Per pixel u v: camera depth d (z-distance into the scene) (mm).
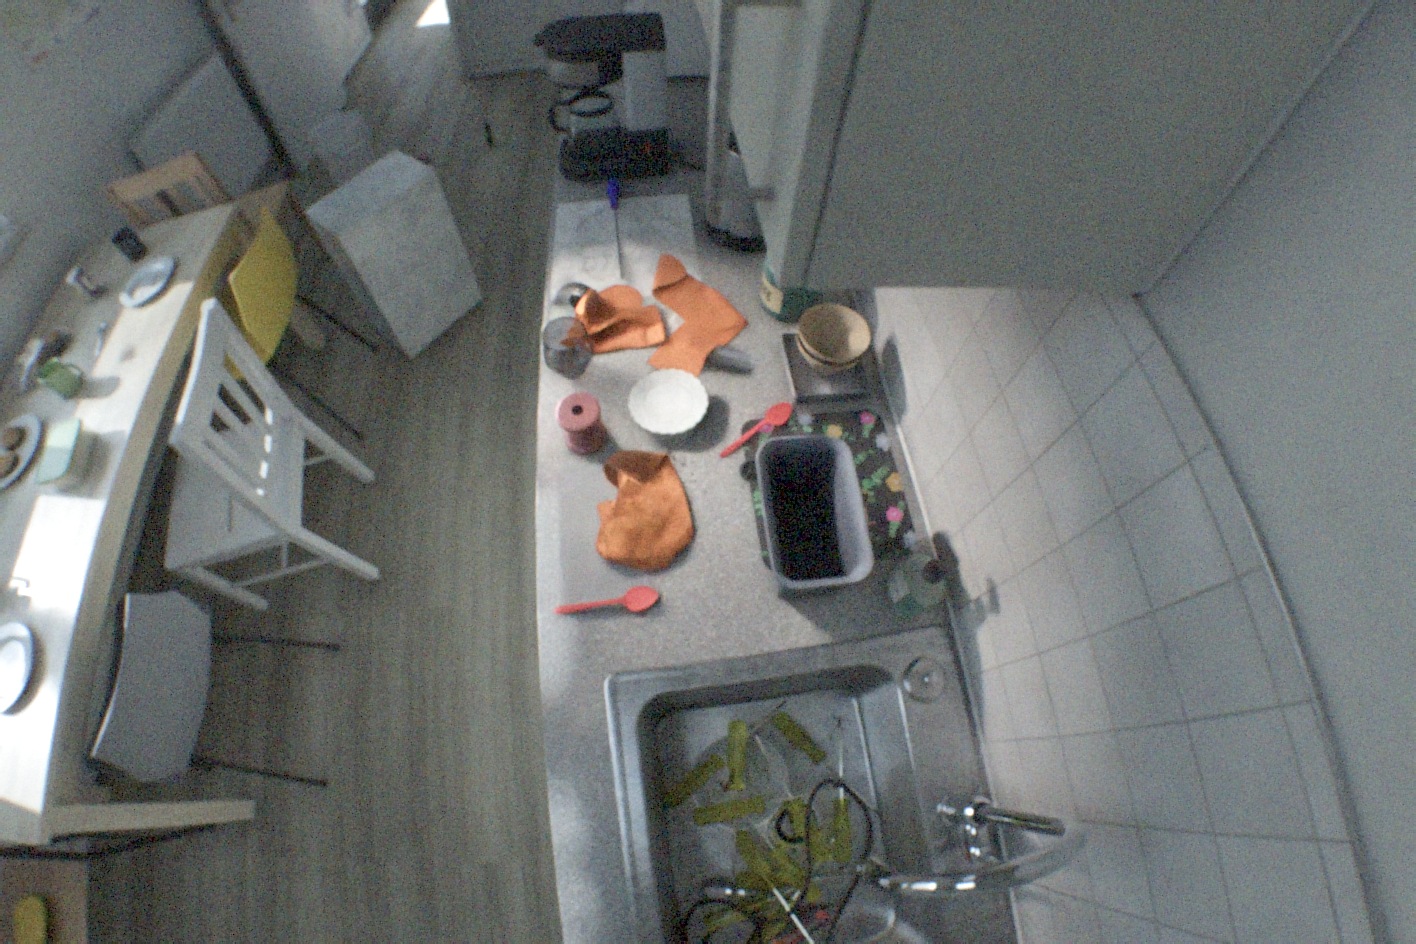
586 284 1081
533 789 1444
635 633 790
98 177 1396
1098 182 303
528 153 2723
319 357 2060
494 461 1898
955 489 792
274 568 1655
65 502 950
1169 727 403
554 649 771
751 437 944
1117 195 313
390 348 2094
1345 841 232
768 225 374
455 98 3013
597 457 912
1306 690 276
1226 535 349
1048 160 288
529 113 2921
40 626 815
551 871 1344
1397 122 187
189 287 1273
